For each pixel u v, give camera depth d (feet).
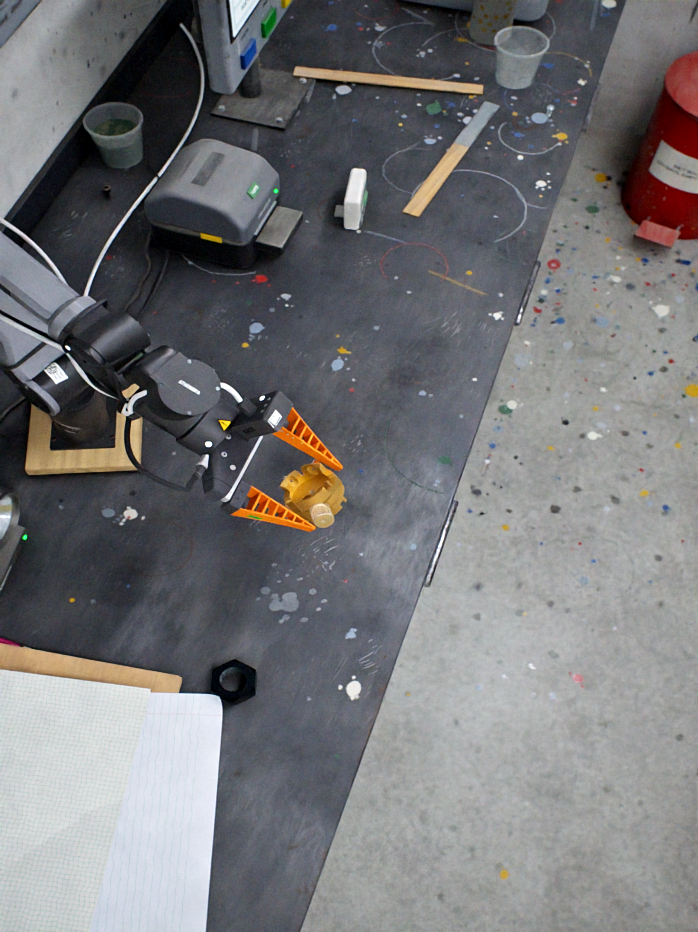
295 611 3.701
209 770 3.397
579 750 6.307
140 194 4.767
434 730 6.362
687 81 7.452
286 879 3.226
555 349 7.912
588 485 7.288
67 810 3.304
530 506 7.194
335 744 3.453
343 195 4.780
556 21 5.486
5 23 2.649
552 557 6.991
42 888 3.179
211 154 4.294
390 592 3.744
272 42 5.357
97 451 3.958
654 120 7.820
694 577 6.926
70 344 2.959
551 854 5.985
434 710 6.428
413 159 4.912
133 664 3.588
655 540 7.068
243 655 3.612
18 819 3.287
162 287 4.477
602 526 7.119
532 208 4.755
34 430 4.004
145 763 3.391
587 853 5.990
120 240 4.616
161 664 3.590
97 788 3.342
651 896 5.868
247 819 3.321
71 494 3.937
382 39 5.382
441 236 4.655
